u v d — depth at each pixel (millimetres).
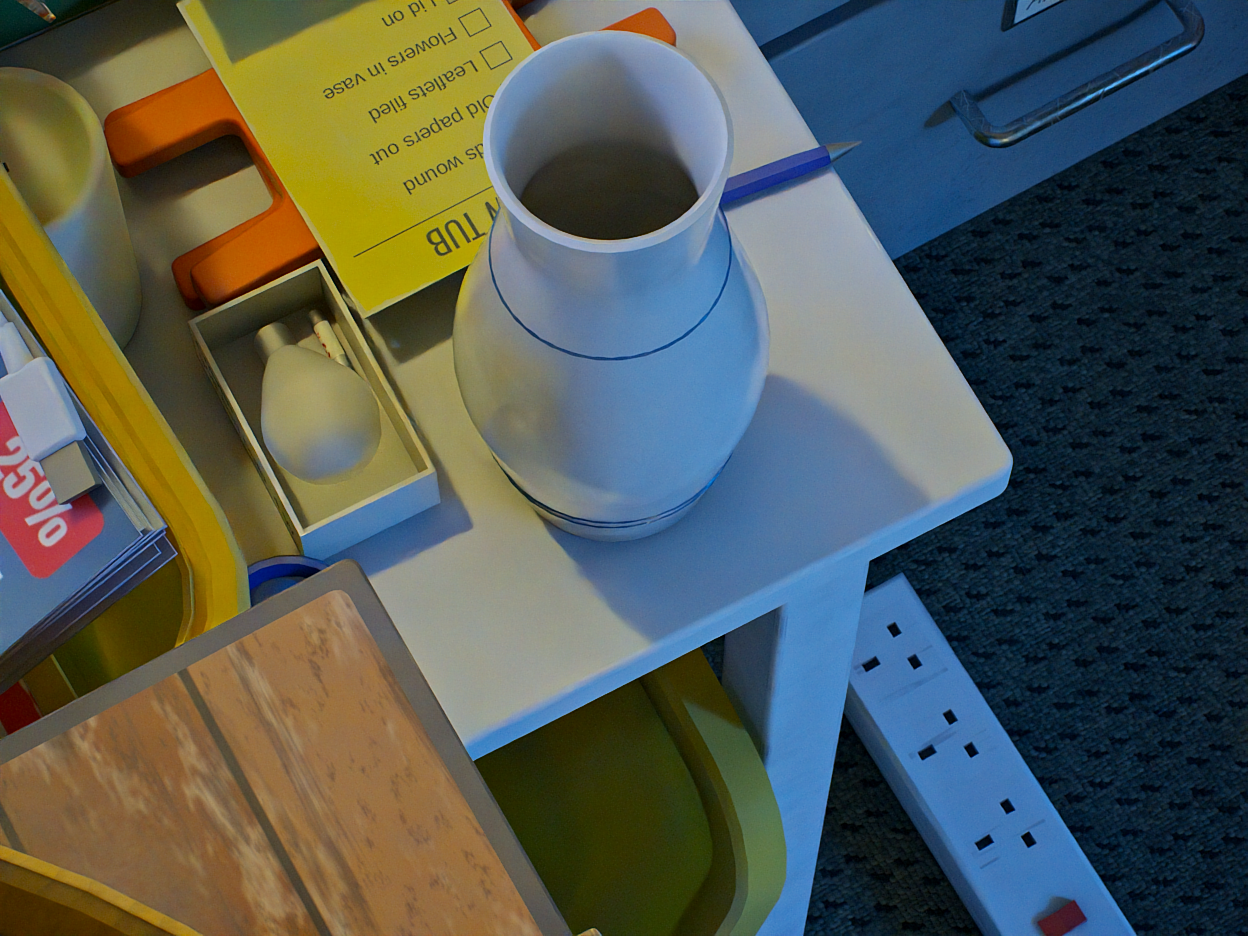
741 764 1436
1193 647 1904
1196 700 1892
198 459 1167
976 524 1935
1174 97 1972
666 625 1142
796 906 1734
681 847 1502
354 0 1212
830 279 1194
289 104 1195
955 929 1839
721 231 1020
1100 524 1935
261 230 1175
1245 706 1890
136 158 1188
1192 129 2038
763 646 1355
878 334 1185
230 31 1207
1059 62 1836
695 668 1453
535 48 1204
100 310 1140
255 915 742
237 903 743
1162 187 2022
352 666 765
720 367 1044
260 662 766
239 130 1196
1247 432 1958
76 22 1237
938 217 1933
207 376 1179
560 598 1146
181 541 887
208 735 759
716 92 971
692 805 1475
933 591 1918
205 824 750
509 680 1134
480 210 1177
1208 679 1896
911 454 1167
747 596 1146
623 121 1012
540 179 1042
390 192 1180
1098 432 1958
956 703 1849
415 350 1183
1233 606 1914
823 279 1194
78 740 758
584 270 969
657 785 1504
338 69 1200
